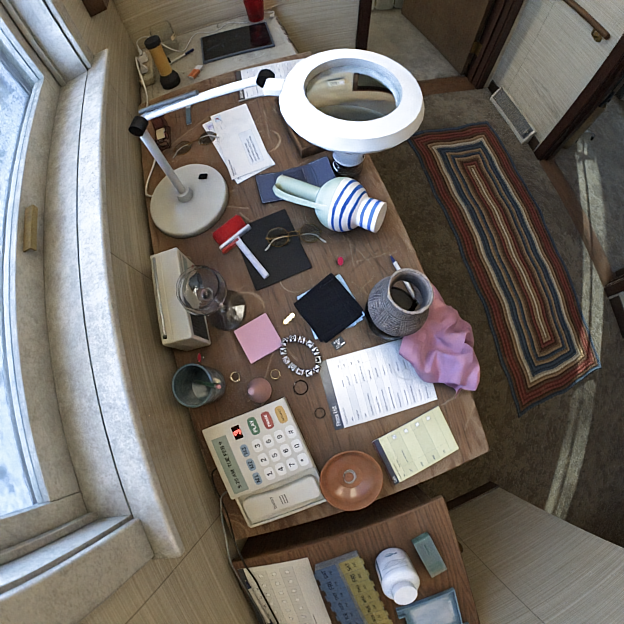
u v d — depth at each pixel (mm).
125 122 758
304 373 652
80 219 447
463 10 1428
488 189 1579
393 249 722
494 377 1356
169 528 342
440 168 1611
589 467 1219
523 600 501
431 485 1253
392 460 610
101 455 362
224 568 503
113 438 368
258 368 666
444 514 530
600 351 1360
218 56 915
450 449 610
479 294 1439
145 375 542
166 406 579
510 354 1370
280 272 710
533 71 1364
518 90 1546
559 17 996
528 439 1279
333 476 601
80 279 426
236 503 599
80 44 490
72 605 167
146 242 736
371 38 1903
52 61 476
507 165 1615
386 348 669
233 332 685
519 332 1395
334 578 504
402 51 1864
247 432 595
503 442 1283
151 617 262
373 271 710
